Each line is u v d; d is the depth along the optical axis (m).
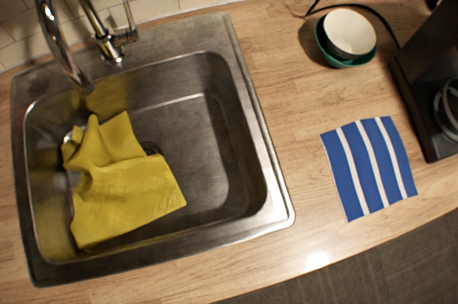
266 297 1.385
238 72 0.633
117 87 0.667
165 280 0.531
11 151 0.574
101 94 0.671
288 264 0.547
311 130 0.612
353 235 0.564
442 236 1.483
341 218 0.572
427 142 0.586
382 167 0.598
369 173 0.595
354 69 0.652
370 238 0.564
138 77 0.659
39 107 0.621
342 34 0.639
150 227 0.718
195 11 0.672
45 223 0.580
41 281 0.512
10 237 0.531
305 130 0.611
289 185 0.583
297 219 0.568
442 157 0.565
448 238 1.481
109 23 0.628
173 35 0.650
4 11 0.466
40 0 0.267
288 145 0.602
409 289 1.408
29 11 0.499
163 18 0.664
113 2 0.572
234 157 0.767
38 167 0.612
